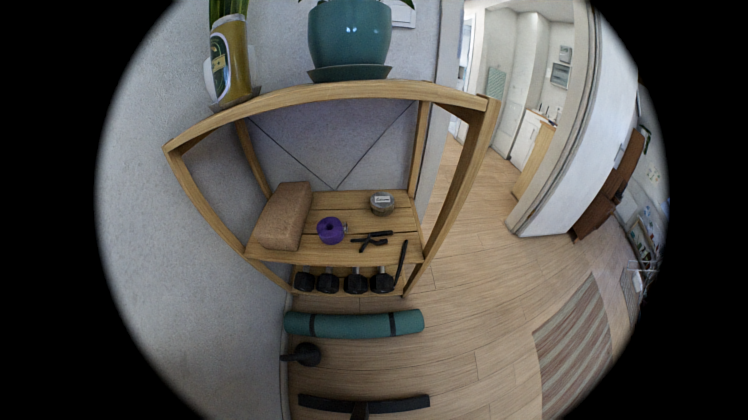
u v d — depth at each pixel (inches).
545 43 25.71
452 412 8.58
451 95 5.45
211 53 3.03
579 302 16.47
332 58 6.45
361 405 10.31
